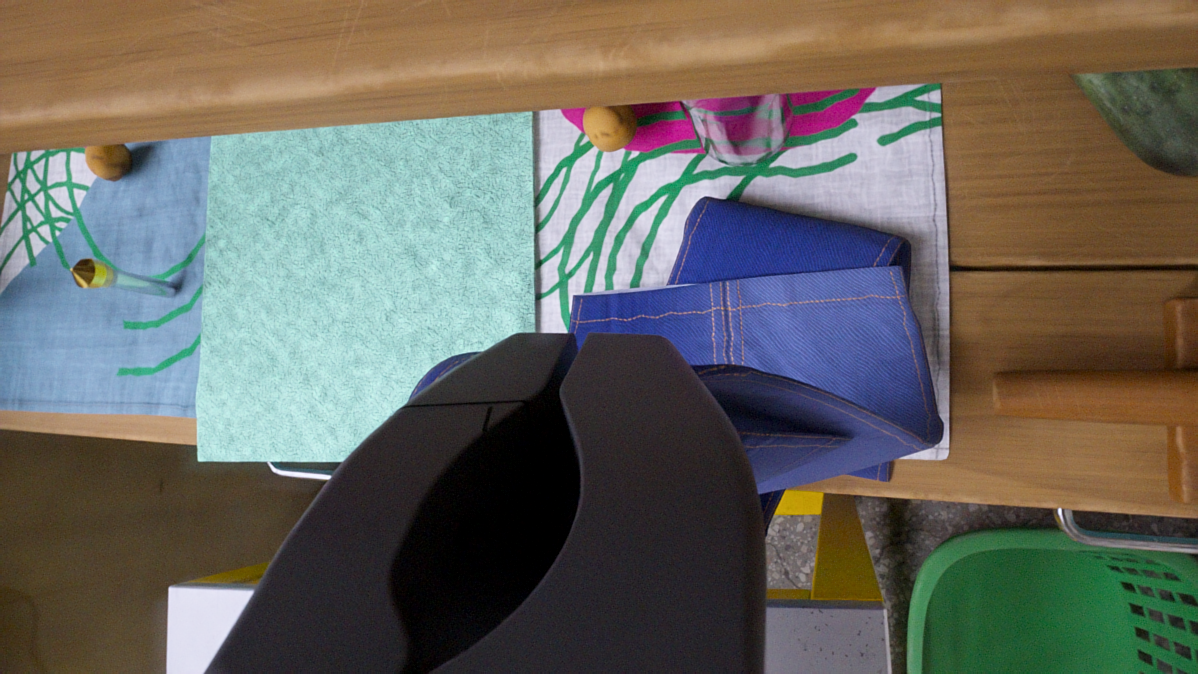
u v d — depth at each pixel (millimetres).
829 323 420
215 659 88
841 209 436
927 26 115
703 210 438
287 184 547
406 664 86
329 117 160
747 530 96
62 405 589
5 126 174
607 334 150
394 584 97
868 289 411
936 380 410
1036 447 394
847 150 440
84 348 590
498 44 136
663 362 137
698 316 444
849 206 435
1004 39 114
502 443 124
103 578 909
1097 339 392
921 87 432
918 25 115
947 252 417
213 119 164
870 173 434
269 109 157
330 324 522
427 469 111
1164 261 388
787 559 1235
